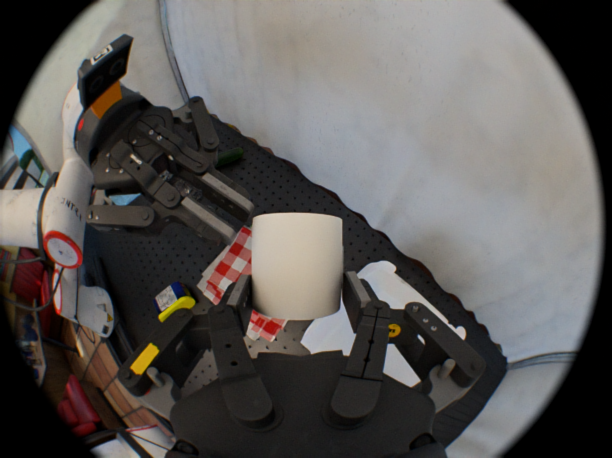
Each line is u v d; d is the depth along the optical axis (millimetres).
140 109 115
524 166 125
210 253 475
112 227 96
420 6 77
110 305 364
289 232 113
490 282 285
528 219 150
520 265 195
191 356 81
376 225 475
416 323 77
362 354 59
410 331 84
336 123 355
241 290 112
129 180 103
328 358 66
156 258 470
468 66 110
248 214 128
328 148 422
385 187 376
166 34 402
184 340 83
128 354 323
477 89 126
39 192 56
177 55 531
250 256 452
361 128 321
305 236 113
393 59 182
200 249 480
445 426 218
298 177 562
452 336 62
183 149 120
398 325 85
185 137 670
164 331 71
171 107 753
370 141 321
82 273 1142
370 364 54
